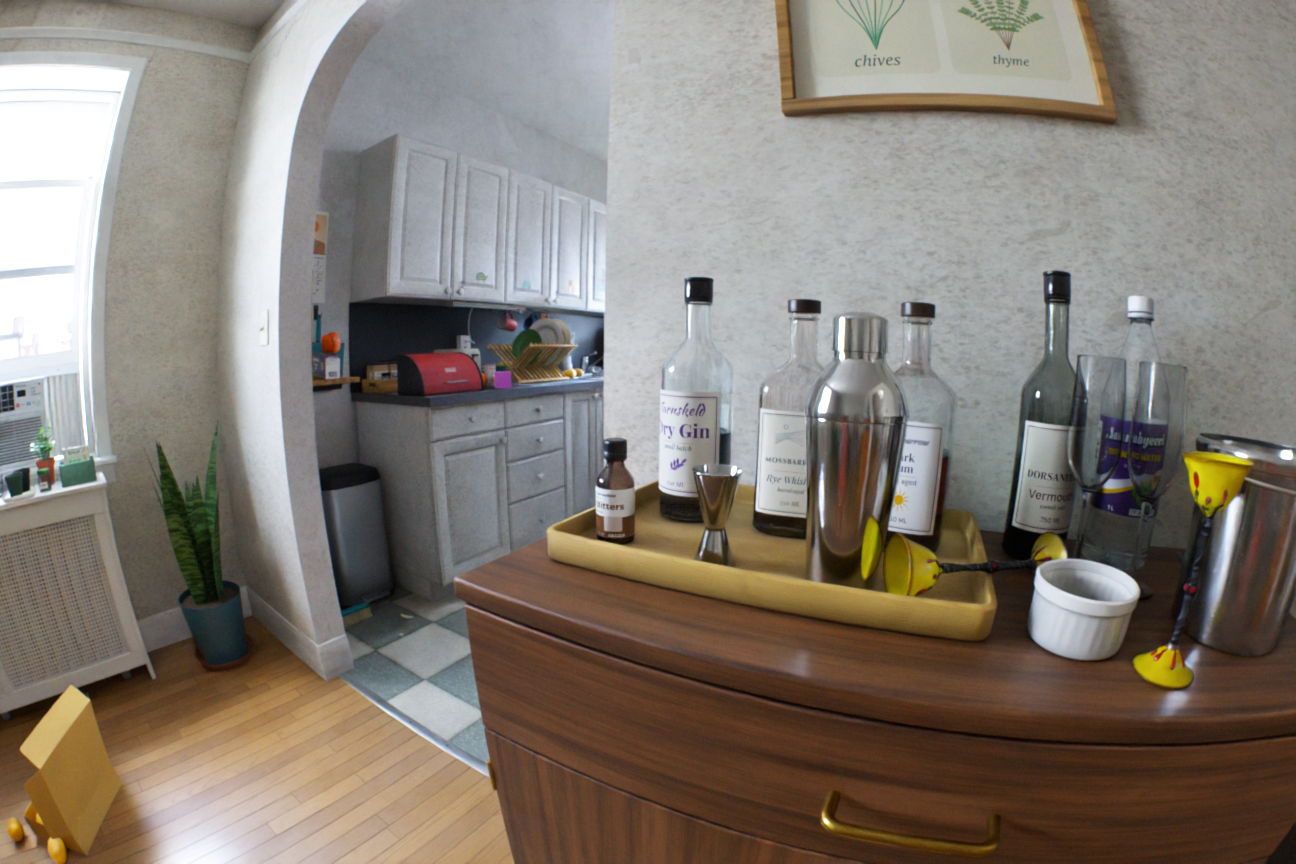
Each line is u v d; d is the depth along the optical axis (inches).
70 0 21.06
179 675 51.27
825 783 12.35
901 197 22.77
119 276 47.93
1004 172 20.12
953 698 10.74
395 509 88.68
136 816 25.87
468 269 98.18
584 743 16.20
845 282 24.79
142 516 55.02
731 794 13.81
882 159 22.82
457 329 112.95
